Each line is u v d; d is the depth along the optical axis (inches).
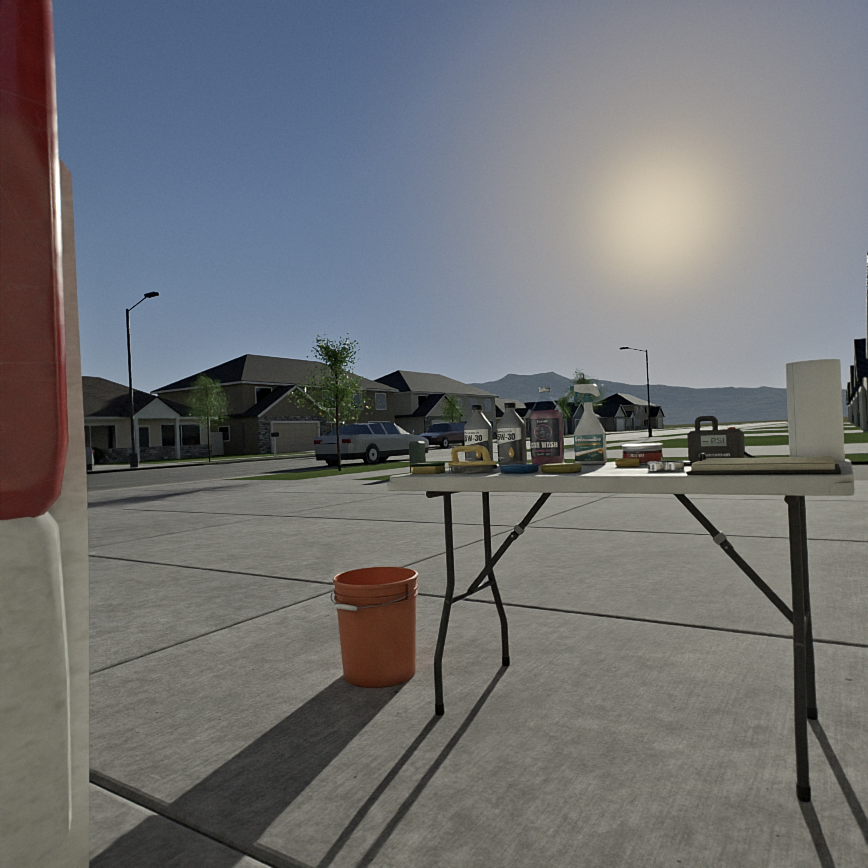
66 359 12.37
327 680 89.76
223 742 72.47
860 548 163.09
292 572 164.94
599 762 64.49
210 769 66.57
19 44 10.83
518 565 161.07
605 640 101.37
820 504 249.41
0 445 10.49
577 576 146.18
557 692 82.13
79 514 12.44
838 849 49.91
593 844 51.83
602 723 72.96
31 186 10.91
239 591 146.34
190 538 233.91
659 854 50.26
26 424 10.74
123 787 63.99
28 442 10.76
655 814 55.45
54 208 11.26
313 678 90.75
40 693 10.95
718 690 80.53
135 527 273.89
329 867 50.48
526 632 107.18
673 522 220.36
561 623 111.29
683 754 65.31
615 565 156.00
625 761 64.46
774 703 76.13
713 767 62.60
